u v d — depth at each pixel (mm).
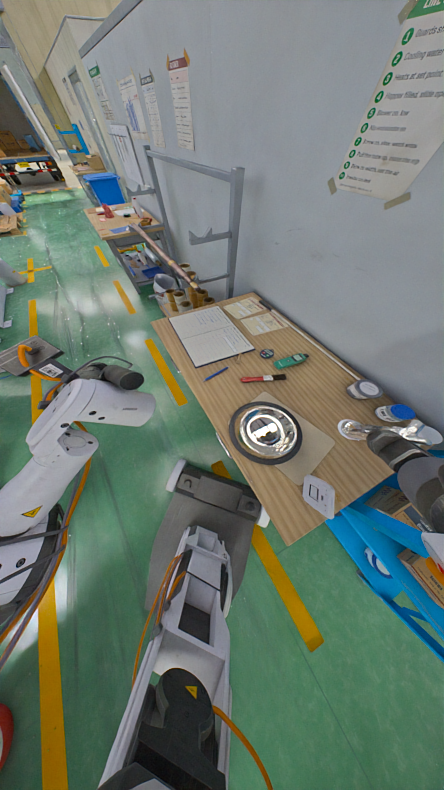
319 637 873
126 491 1223
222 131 797
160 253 1319
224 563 684
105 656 853
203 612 519
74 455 248
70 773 703
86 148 4821
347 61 422
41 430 222
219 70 674
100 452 1366
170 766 255
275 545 1059
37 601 217
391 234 511
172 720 297
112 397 263
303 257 781
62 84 3681
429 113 369
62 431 230
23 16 3717
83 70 2435
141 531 1105
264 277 1063
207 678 391
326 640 868
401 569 617
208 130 858
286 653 849
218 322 1021
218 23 600
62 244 3549
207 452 1353
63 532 257
